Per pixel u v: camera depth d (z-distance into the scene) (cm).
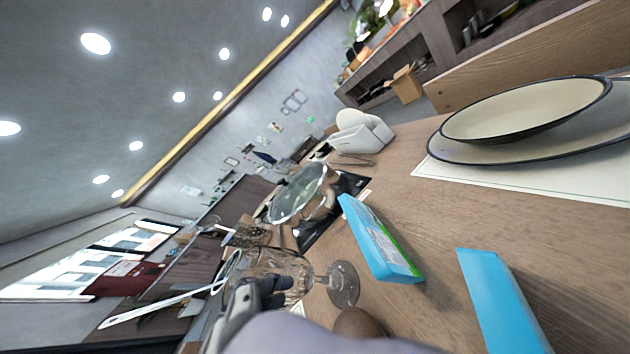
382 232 18.4
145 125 210.6
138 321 167.2
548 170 13.6
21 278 160.2
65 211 216.2
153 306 25.6
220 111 331.6
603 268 9.0
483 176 17.0
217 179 386.6
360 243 14.8
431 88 32.1
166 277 203.8
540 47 20.5
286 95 391.6
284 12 259.3
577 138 13.0
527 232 12.0
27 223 183.7
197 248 274.3
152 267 207.1
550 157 12.6
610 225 9.7
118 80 143.7
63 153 155.0
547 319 9.1
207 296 220.3
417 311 13.3
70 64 111.8
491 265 8.0
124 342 155.7
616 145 11.8
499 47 22.5
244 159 397.8
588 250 9.7
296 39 347.6
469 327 10.8
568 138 13.5
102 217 272.7
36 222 192.5
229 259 36.7
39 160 143.1
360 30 189.6
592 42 18.1
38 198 170.6
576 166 12.5
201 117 307.9
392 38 166.6
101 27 109.9
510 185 14.7
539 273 10.4
